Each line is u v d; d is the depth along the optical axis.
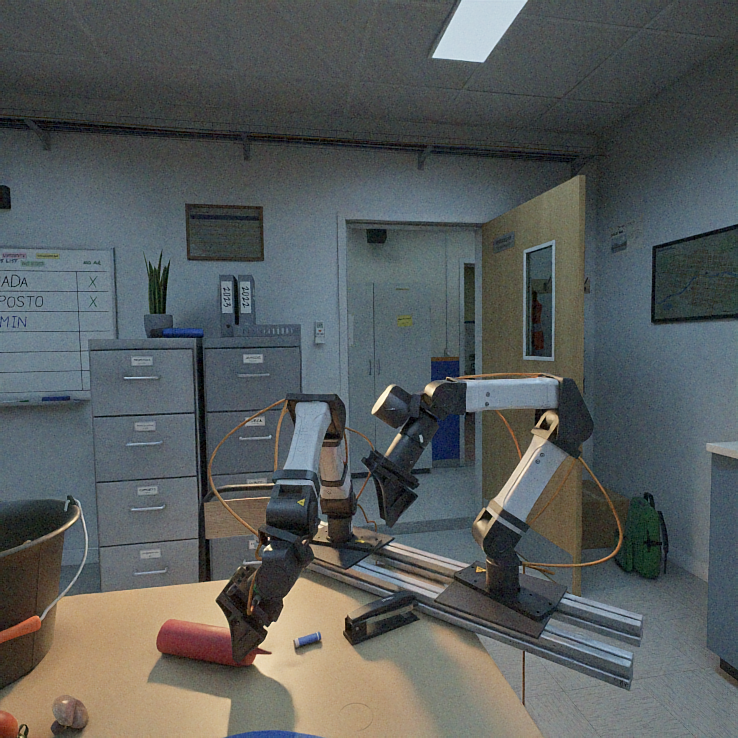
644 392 2.877
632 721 1.582
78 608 0.964
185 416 2.203
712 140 2.384
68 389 2.712
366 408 4.401
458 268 4.682
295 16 2.026
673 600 2.306
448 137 3.057
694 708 1.634
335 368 3.004
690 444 2.559
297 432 0.856
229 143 2.814
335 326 2.989
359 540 1.140
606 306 3.195
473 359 7.679
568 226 2.283
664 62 2.406
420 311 4.446
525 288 2.651
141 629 0.890
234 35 2.146
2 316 2.630
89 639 0.862
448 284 4.672
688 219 2.536
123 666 0.788
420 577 1.070
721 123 2.333
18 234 2.637
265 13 2.006
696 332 2.505
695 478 2.534
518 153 3.151
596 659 0.739
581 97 2.744
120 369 2.141
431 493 3.980
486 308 3.093
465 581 0.942
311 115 2.892
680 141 2.574
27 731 0.630
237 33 2.132
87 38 2.151
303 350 2.961
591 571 2.606
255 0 1.929
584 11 2.022
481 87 2.619
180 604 0.973
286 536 0.728
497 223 2.927
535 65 2.416
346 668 0.775
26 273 2.640
